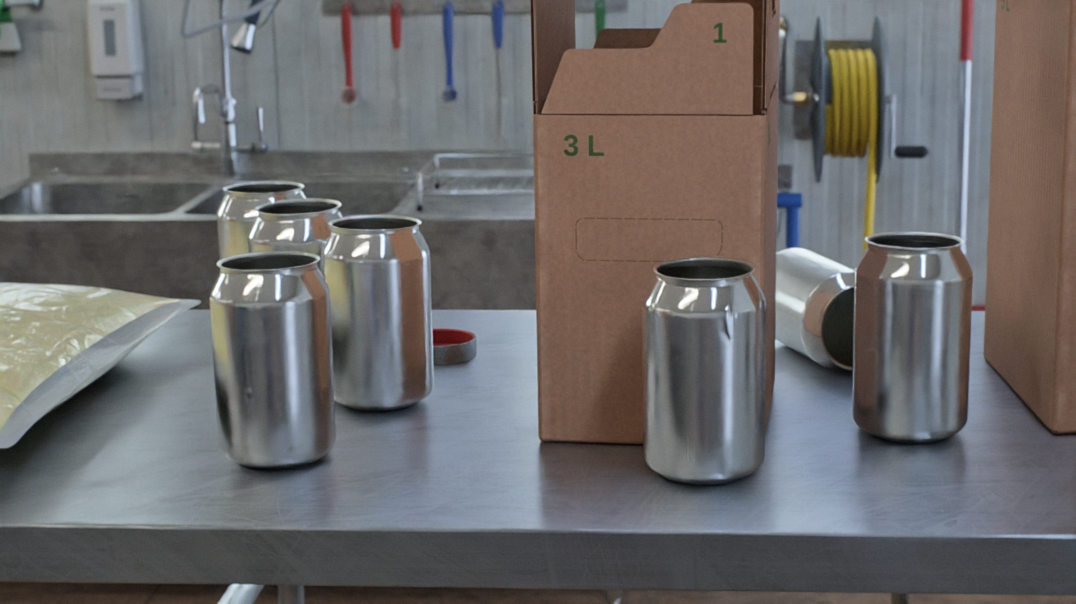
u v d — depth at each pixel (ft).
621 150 3.469
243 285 3.381
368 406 3.811
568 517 3.188
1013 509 3.194
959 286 3.493
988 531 3.089
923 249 3.478
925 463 3.451
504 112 15.204
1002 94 3.974
